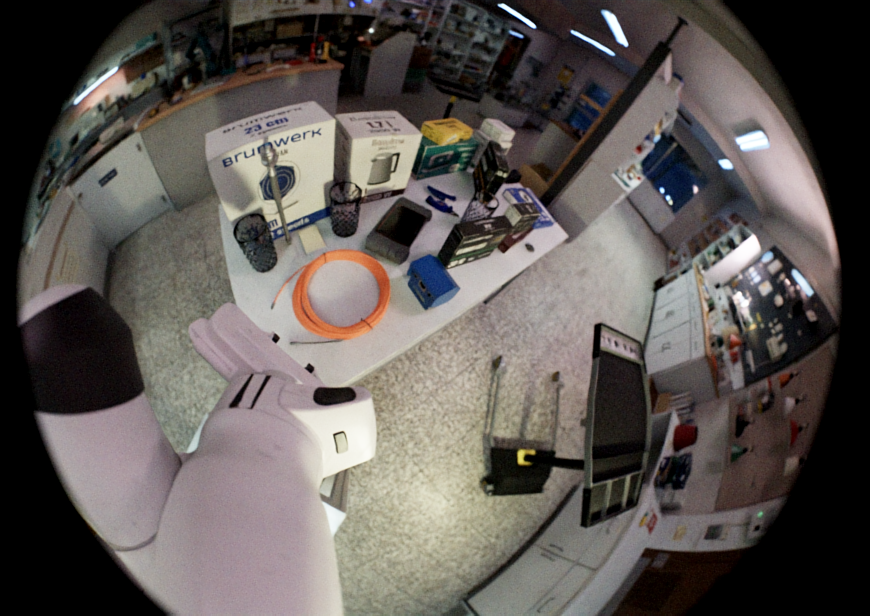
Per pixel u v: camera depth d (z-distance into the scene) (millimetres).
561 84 3330
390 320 551
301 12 1283
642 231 3928
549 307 1778
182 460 63
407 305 581
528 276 1857
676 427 928
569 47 3637
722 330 969
